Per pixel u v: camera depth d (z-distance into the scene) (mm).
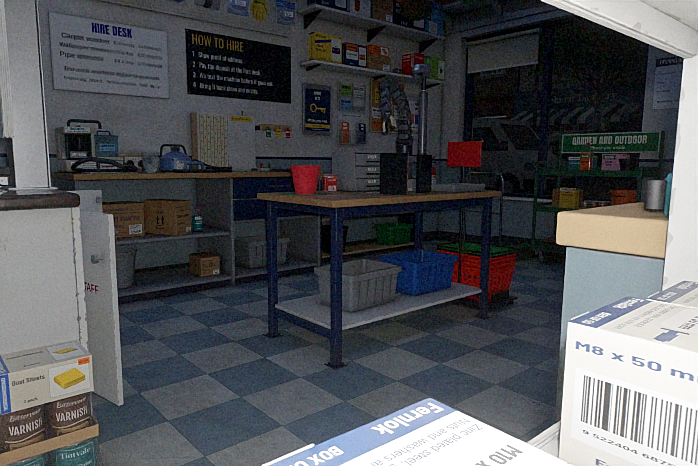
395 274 2842
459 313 3265
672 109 4341
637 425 268
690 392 248
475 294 3204
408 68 5484
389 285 2823
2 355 1233
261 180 3959
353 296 2637
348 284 2624
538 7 5128
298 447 1728
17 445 1171
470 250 3377
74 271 1451
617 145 4642
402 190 2588
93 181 3725
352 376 2300
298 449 1716
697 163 430
